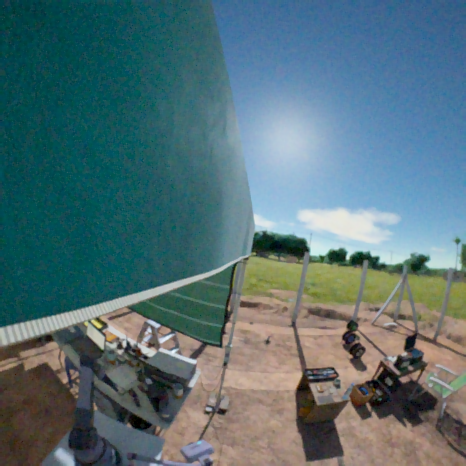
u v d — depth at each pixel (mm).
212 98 133
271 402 1272
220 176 213
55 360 607
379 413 609
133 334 2114
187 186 134
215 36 85
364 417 655
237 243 488
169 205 113
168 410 488
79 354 621
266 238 47552
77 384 560
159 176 95
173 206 119
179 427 686
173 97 81
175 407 612
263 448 539
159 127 80
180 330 1307
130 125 58
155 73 56
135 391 616
